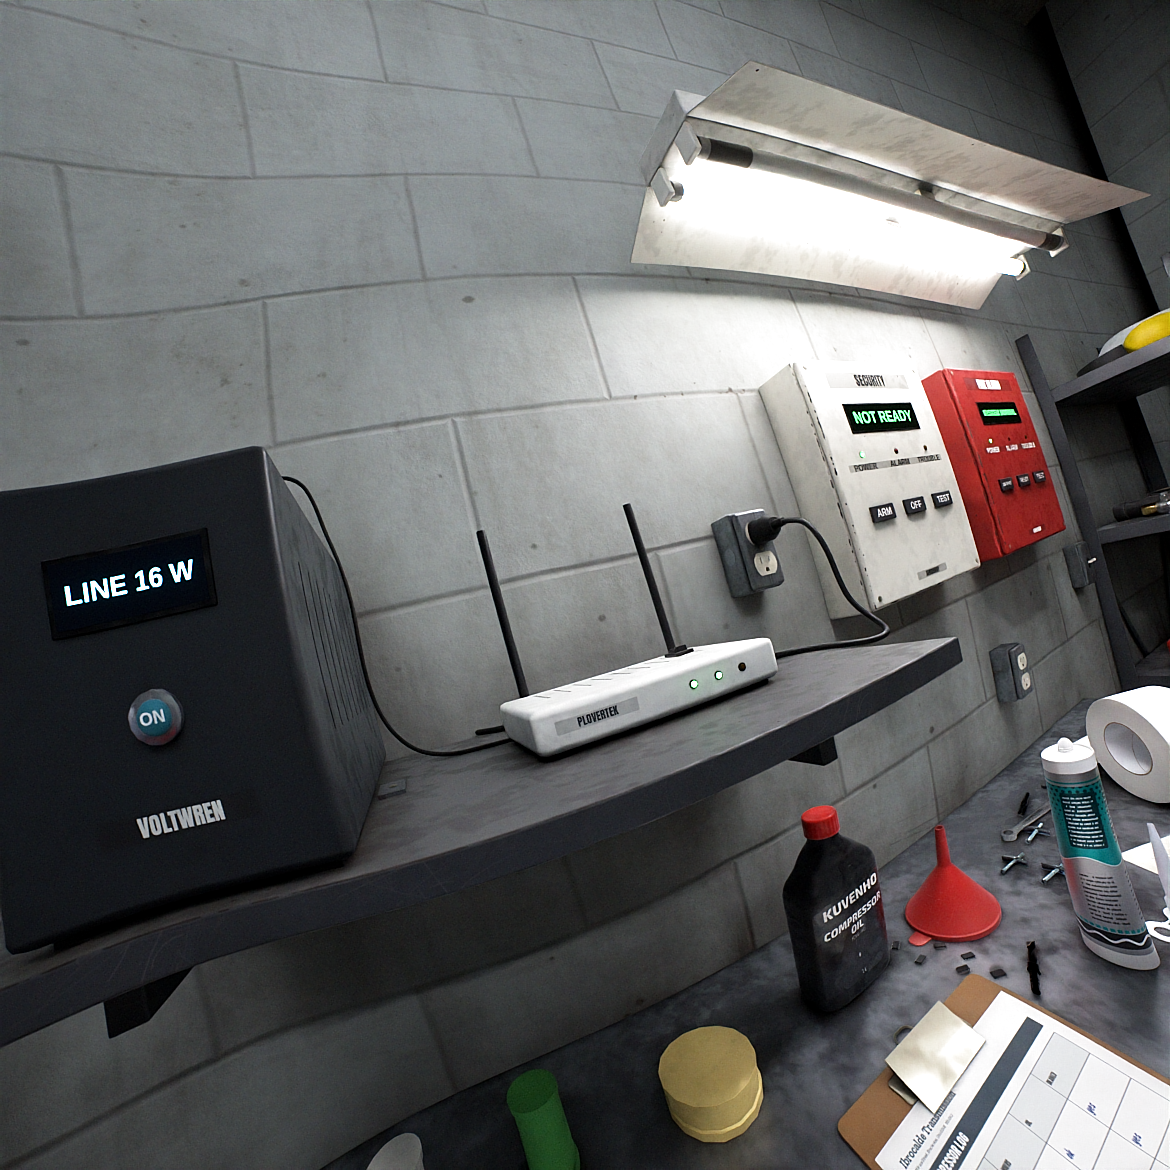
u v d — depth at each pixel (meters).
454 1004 0.481
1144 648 1.105
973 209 0.705
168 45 0.545
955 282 0.887
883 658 0.355
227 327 0.519
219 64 0.562
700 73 0.890
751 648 0.398
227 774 0.193
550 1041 0.503
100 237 0.484
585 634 0.603
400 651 0.534
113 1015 0.249
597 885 0.557
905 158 0.559
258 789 0.196
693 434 0.698
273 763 0.200
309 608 0.265
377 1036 0.448
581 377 0.657
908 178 0.615
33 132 0.480
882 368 0.738
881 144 0.525
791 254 0.723
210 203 0.531
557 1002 0.516
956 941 0.480
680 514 0.670
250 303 0.532
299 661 0.214
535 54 0.749
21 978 0.152
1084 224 1.489
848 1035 0.414
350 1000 0.448
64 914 0.163
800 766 0.670
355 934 0.464
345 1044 0.437
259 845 0.192
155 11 0.547
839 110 0.455
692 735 0.311
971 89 1.357
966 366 0.998
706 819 0.614
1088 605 1.039
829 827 0.486
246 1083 0.404
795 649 0.506
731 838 0.620
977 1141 0.308
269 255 0.547
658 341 0.708
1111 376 0.950
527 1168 0.367
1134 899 0.395
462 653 0.555
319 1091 0.421
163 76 0.536
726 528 0.651
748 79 0.405
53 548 0.181
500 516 0.593
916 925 0.522
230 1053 0.404
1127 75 1.438
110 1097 0.374
